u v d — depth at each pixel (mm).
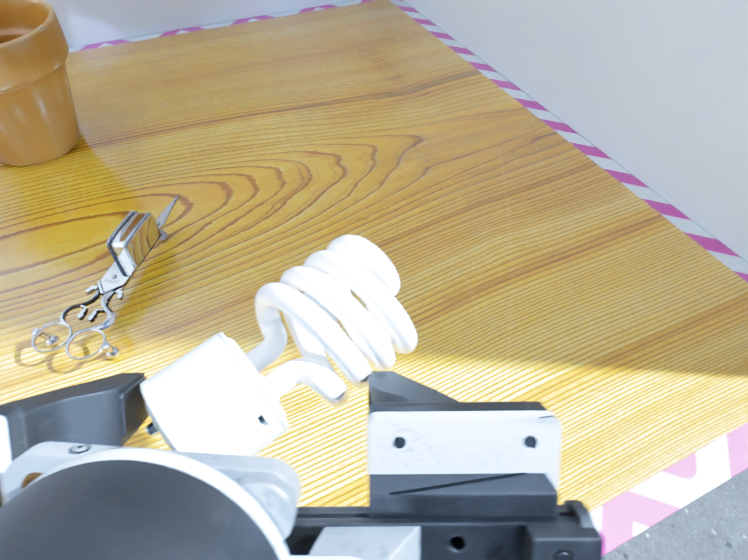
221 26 772
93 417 160
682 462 331
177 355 380
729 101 422
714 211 464
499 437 111
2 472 113
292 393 360
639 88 495
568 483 320
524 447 111
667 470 327
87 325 397
